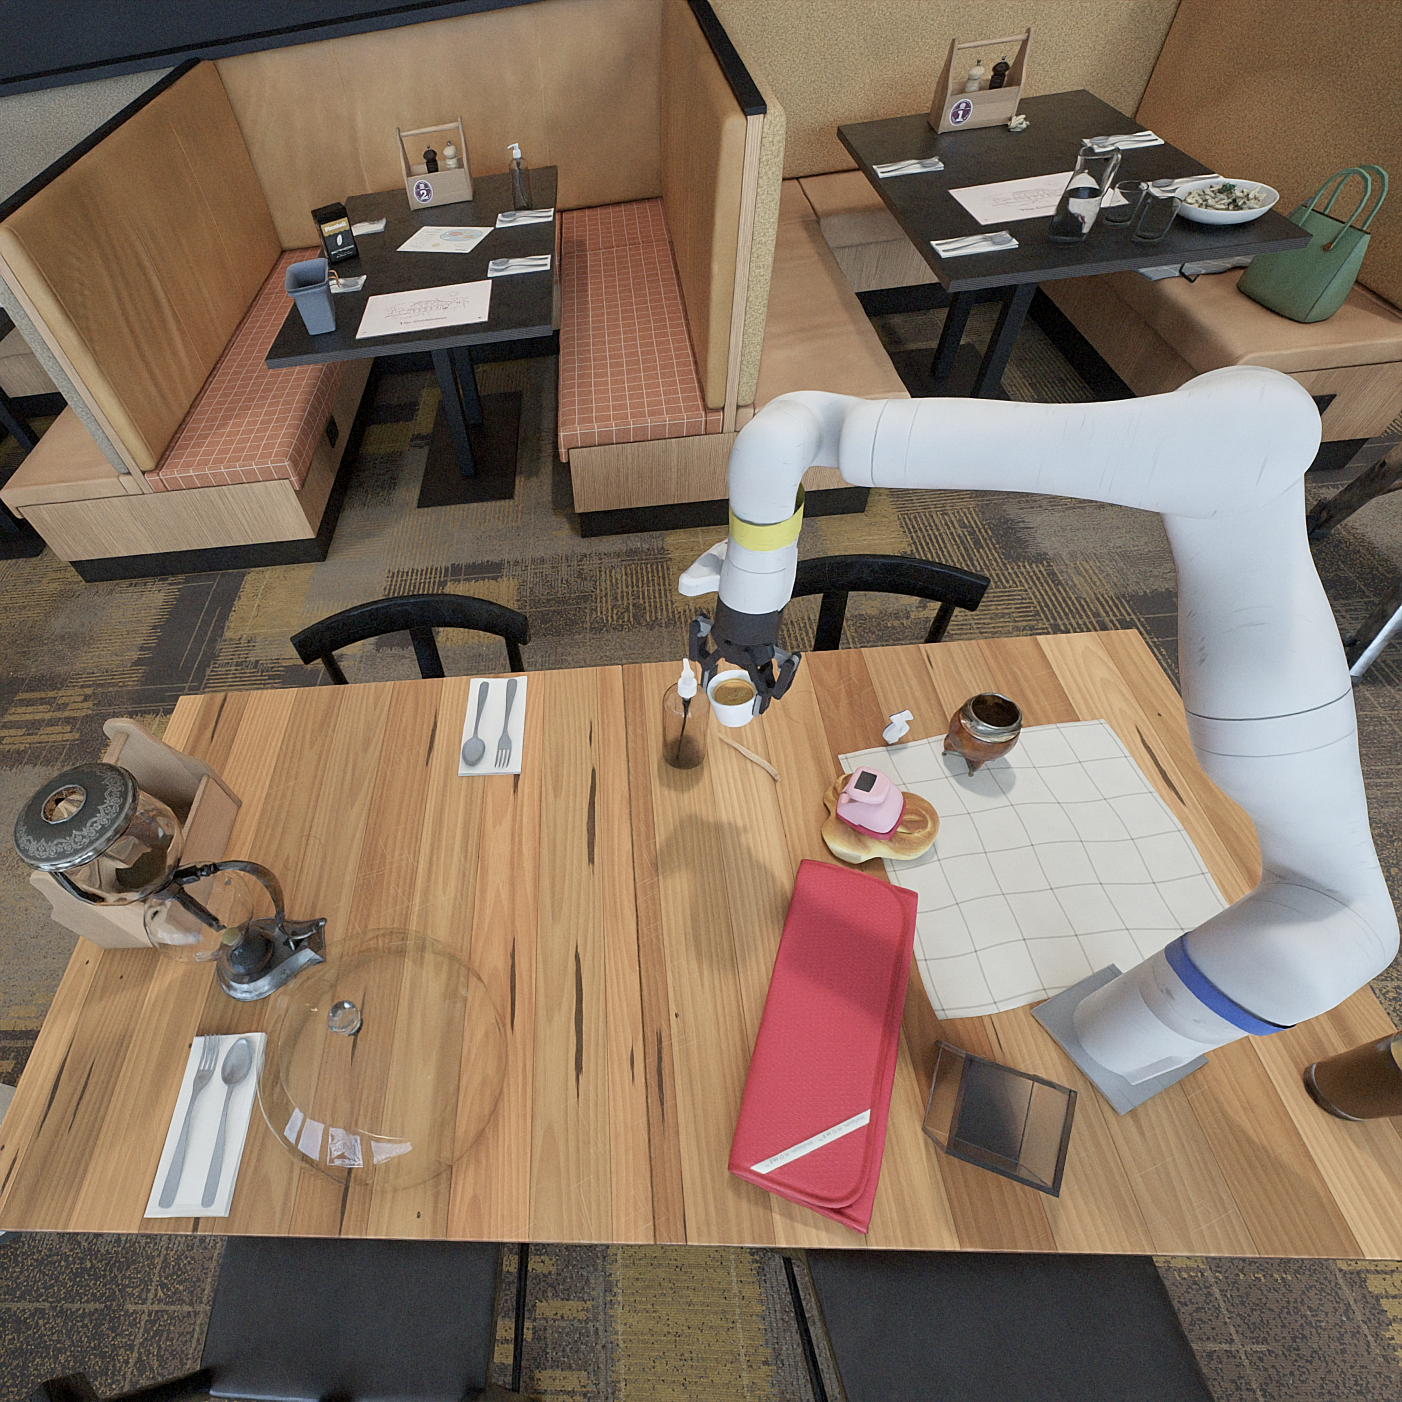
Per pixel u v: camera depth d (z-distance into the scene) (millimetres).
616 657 2288
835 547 2459
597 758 1162
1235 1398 1165
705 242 2023
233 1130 895
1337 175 1993
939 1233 751
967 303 2743
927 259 2069
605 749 1170
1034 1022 856
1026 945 908
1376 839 1657
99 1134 916
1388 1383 1153
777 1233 768
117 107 3122
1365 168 1965
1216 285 2322
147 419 2419
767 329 2515
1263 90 2466
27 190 2041
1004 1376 880
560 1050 905
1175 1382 859
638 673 1257
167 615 2701
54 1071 972
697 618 870
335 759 1230
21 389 3695
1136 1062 771
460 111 3104
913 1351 903
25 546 3089
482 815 1126
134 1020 1000
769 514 681
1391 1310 1201
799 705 1173
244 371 2843
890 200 2306
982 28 2866
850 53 2933
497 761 1179
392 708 1282
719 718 917
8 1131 933
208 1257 1462
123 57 3052
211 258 2870
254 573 2786
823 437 660
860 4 2821
